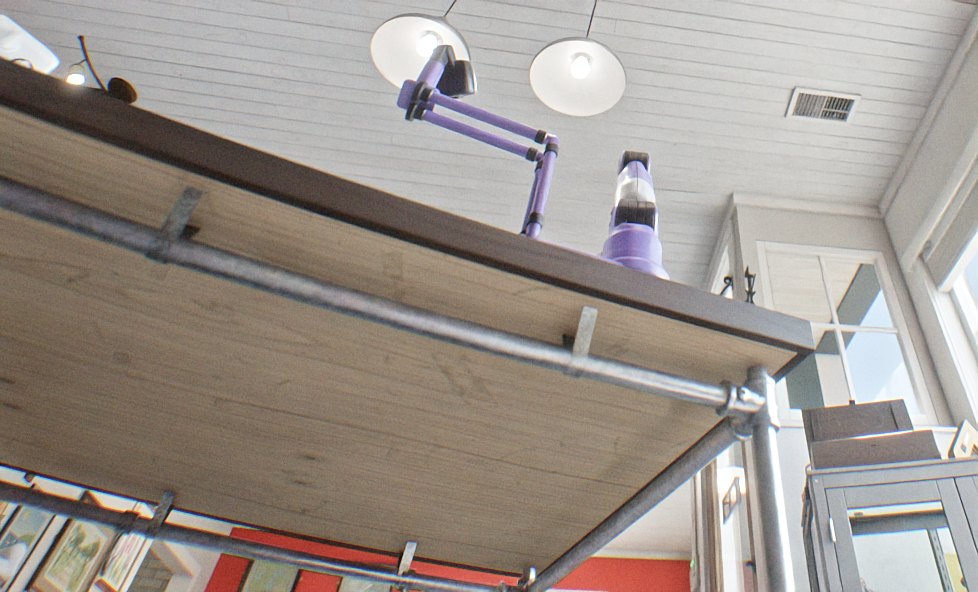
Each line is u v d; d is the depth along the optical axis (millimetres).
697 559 2941
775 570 606
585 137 3154
